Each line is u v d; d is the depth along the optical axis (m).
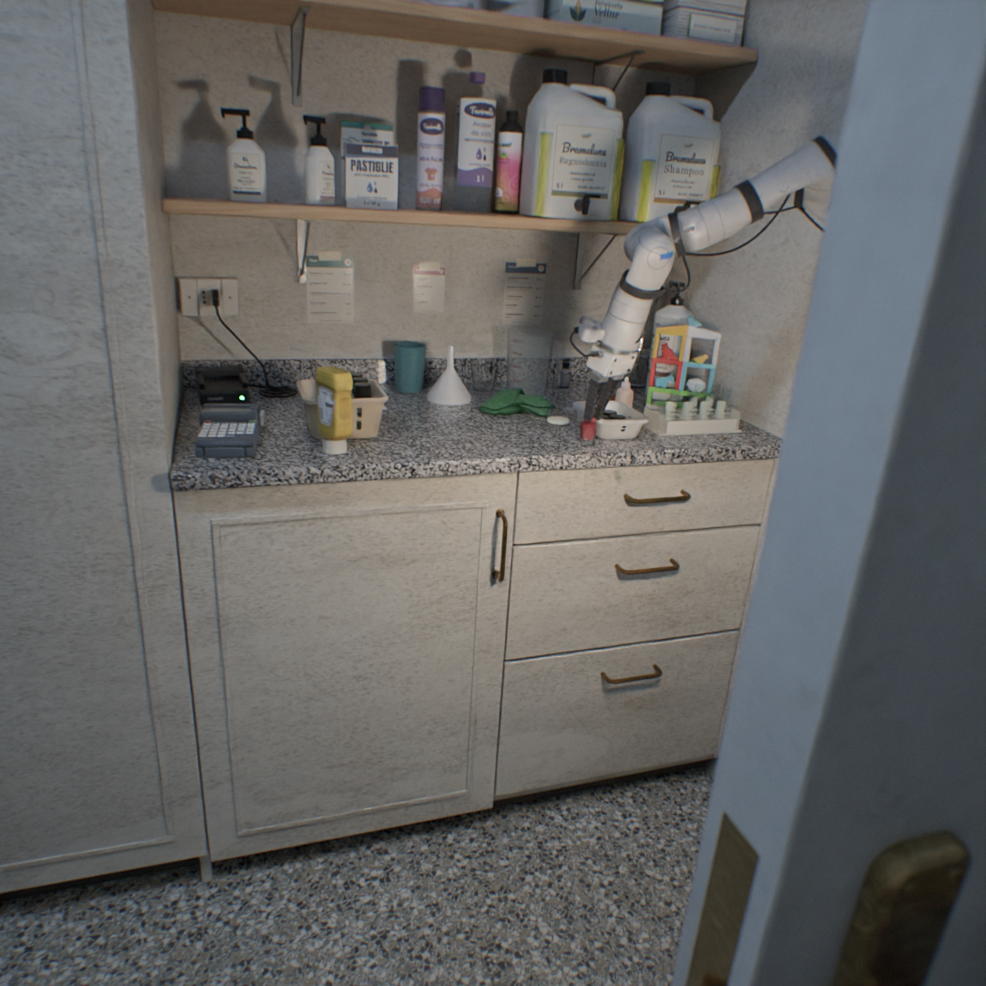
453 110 1.710
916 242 0.197
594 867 1.675
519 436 1.526
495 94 1.725
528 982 1.418
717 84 1.772
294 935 1.479
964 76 0.181
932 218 0.192
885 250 0.206
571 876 1.649
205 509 1.282
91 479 1.208
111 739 1.378
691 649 1.739
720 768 0.295
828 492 0.232
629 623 1.655
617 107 1.820
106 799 1.418
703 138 1.664
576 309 1.971
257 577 1.354
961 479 0.222
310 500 1.333
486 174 1.649
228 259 1.678
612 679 1.656
